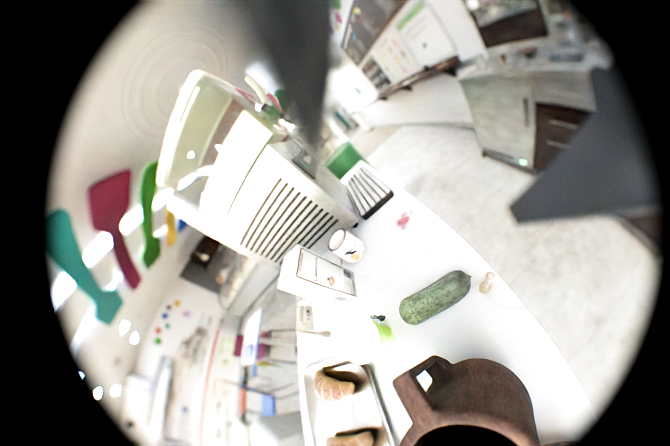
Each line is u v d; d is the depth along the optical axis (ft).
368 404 0.545
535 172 2.191
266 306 9.976
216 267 15.523
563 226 1.390
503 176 3.017
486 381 0.197
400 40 3.259
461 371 0.298
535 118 1.297
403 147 8.151
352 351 0.621
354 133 23.284
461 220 3.549
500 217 2.720
